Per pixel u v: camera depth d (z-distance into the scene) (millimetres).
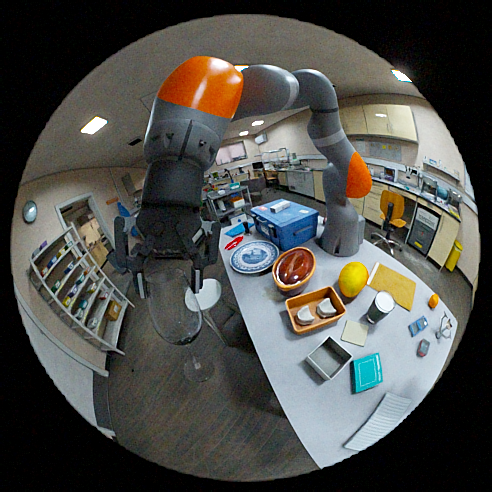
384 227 1241
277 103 178
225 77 84
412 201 1199
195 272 179
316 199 3366
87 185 1384
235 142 5665
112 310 1295
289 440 270
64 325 468
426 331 134
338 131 291
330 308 403
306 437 92
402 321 241
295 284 467
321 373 237
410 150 778
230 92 102
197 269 184
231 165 6063
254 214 894
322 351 310
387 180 1443
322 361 284
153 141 102
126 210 2681
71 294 678
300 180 3663
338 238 584
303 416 160
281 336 395
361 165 344
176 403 626
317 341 344
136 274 137
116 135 1147
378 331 274
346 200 540
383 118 797
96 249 3454
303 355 322
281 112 2711
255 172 6275
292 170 3775
